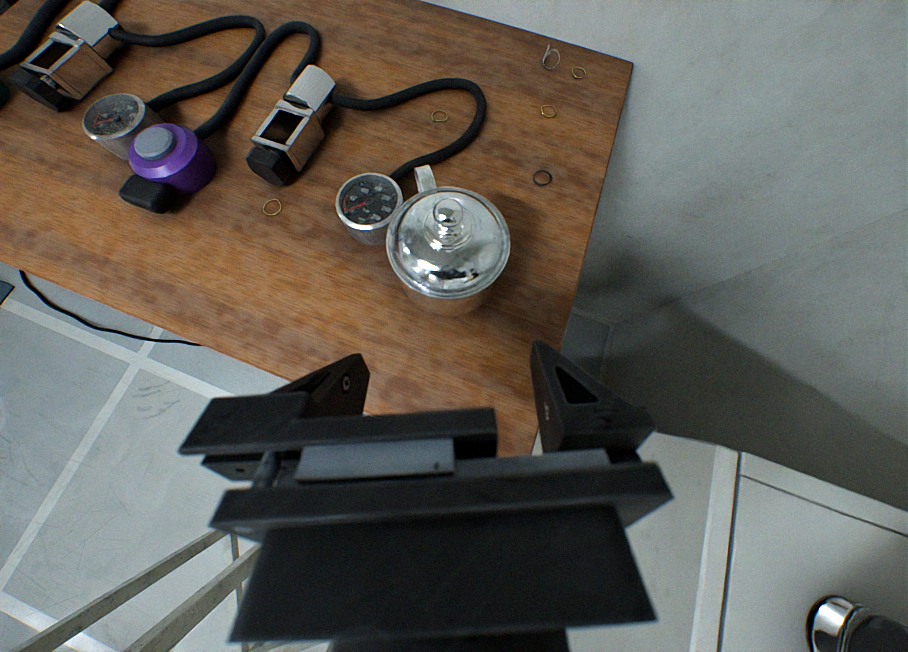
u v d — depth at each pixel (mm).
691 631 181
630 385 927
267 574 56
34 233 277
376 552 58
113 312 1113
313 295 269
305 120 283
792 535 194
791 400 469
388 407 246
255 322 261
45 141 306
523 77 352
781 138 386
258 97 330
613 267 821
